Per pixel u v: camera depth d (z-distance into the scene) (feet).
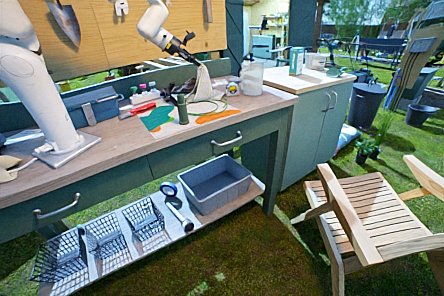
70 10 2.302
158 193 4.531
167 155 2.376
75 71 2.722
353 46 41.174
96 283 3.376
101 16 2.579
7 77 1.439
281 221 4.580
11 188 1.529
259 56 24.526
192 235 4.368
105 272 2.955
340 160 6.379
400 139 7.376
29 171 1.729
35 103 1.601
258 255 3.911
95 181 1.976
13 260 3.803
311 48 8.470
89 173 1.806
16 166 1.811
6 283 3.464
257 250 4.008
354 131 7.256
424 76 8.977
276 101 2.934
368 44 21.907
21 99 1.572
